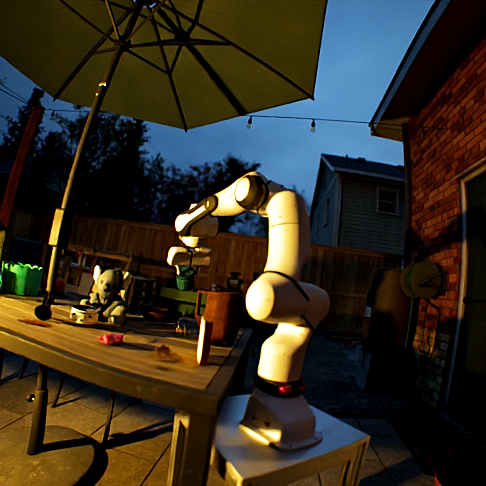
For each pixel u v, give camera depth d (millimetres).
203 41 1476
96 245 7231
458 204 2135
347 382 2766
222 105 1925
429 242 2621
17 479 809
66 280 3652
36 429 918
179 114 2155
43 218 7575
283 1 1008
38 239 7488
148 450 1210
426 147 2773
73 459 946
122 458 1097
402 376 2644
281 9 1056
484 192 1821
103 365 527
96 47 1518
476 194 1928
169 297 1839
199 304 991
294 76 1520
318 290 734
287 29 1164
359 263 6471
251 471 446
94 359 549
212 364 692
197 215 1044
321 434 615
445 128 2325
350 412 1899
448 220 2265
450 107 2211
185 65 1681
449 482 852
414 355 2511
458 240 2082
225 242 6877
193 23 1357
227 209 996
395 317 2467
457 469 852
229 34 1376
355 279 6424
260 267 6703
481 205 1855
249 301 656
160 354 683
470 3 1668
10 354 1919
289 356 654
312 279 6535
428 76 2393
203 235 1158
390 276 2586
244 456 498
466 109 1966
